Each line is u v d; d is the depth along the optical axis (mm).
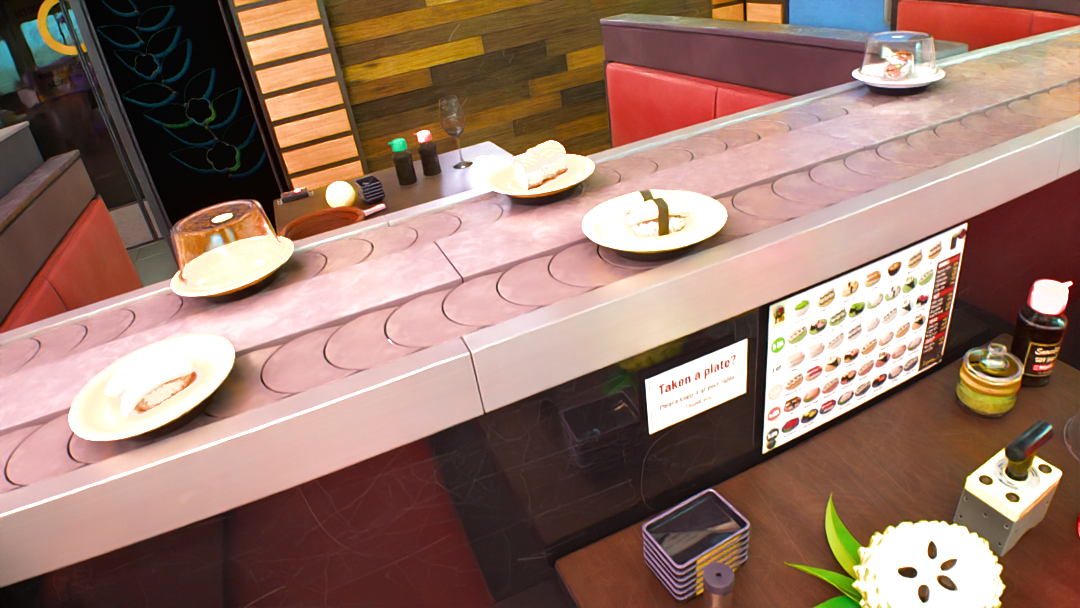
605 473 694
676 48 1946
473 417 571
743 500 729
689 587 608
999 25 2317
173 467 482
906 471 715
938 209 702
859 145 815
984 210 740
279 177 3581
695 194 693
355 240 825
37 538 461
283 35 2964
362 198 1905
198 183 3302
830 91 1060
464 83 3476
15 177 1574
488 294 634
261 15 2893
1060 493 634
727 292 625
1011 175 736
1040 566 567
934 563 529
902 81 999
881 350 783
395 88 3354
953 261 771
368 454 544
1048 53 1115
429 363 536
